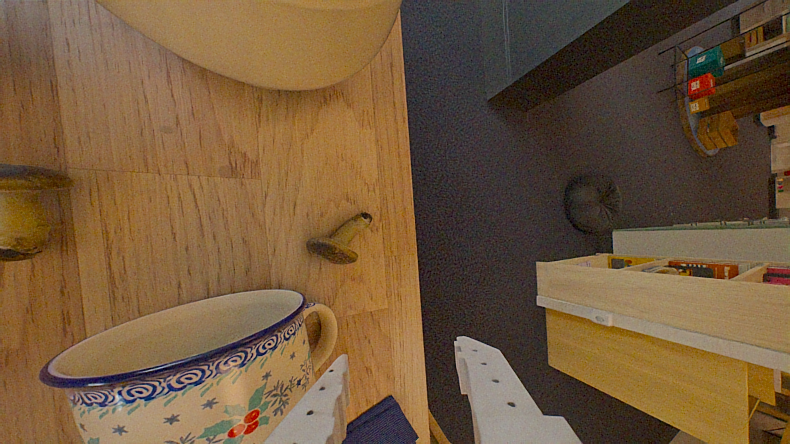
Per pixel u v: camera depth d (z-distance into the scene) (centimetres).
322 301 17.4
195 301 13.6
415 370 21.0
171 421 7.2
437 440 62.4
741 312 80.9
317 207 17.3
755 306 78.3
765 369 113.3
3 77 11.0
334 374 7.8
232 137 14.9
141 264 13.0
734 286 81.7
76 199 12.0
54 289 11.6
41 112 11.5
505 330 134.8
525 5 105.2
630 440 206.4
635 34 87.7
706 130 270.9
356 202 18.6
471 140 123.7
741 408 86.6
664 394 104.8
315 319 17.2
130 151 12.9
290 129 16.5
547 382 152.5
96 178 12.3
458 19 120.1
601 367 126.0
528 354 144.0
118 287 12.6
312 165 17.1
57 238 11.7
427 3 111.5
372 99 19.2
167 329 12.2
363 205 18.9
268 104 15.9
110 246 12.5
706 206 311.1
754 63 247.1
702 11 79.3
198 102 14.2
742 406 86.4
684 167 273.0
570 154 165.9
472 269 123.6
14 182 9.3
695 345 89.9
